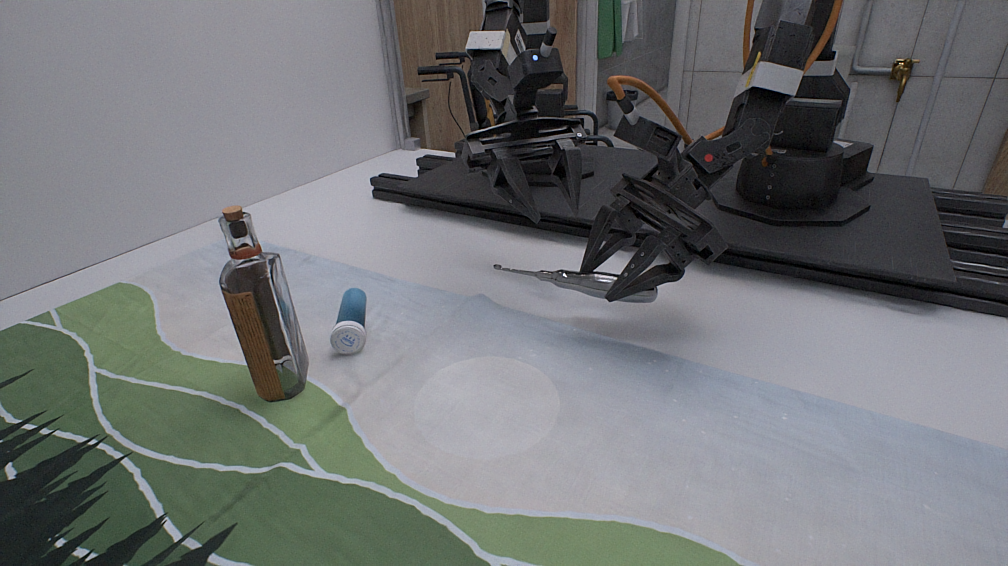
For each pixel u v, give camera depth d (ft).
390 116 4.304
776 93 1.676
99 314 2.258
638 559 1.183
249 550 1.250
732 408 1.581
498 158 1.929
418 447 1.507
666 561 1.176
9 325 2.221
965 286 1.938
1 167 2.326
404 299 2.242
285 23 3.338
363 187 3.592
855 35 6.382
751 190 2.515
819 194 2.381
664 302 2.124
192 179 3.047
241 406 1.695
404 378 1.766
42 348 2.050
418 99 5.513
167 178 2.929
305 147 3.664
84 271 2.647
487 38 2.167
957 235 2.260
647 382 1.702
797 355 1.789
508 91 2.056
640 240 2.540
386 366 1.839
